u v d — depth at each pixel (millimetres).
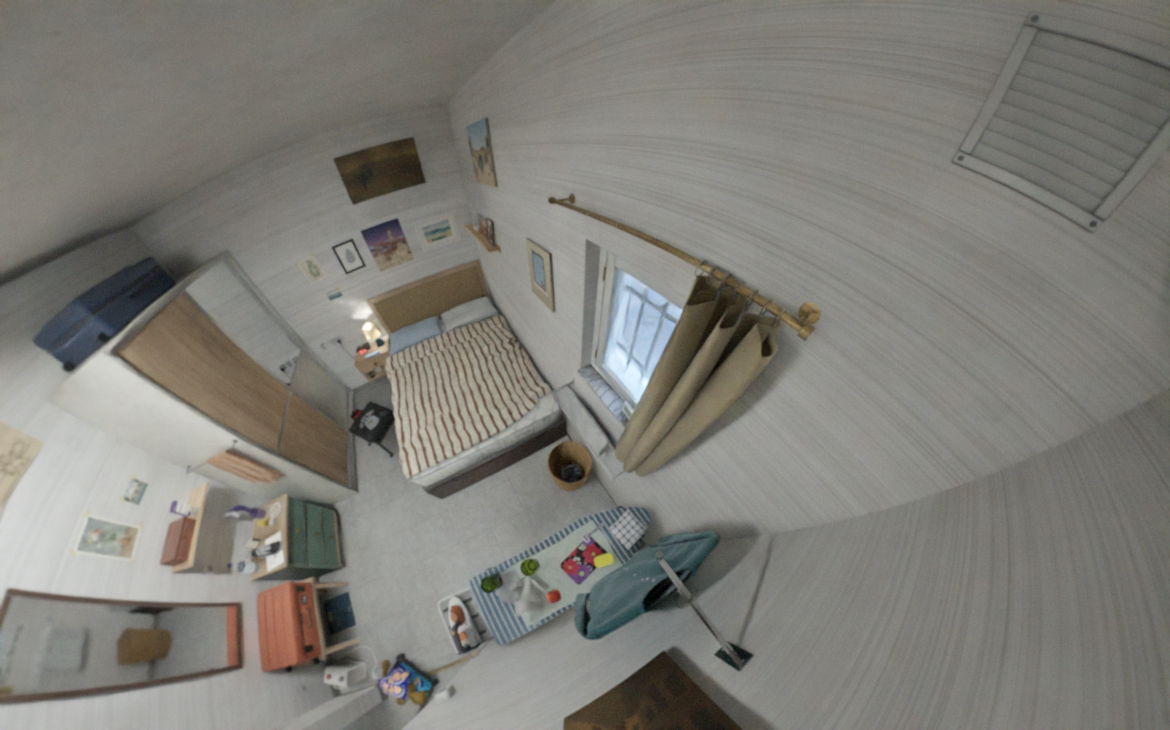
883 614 130
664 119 366
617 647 500
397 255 2094
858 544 255
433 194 1914
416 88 888
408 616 1316
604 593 629
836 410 323
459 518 1886
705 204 402
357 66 469
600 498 2013
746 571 471
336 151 1242
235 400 1010
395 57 498
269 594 834
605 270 899
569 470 2046
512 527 1855
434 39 452
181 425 656
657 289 719
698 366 419
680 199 442
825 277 277
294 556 1076
